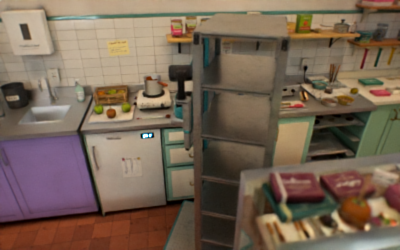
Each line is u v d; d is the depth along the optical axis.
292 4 2.363
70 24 2.144
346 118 2.444
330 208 0.754
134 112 2.133
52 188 2.122
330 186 0.823
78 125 1.957
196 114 1.290
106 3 2.122
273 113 1.190
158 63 2.413
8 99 2.129
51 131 1.884
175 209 2.446
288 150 2.323
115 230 2.245
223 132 1.358
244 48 2.476
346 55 2.683
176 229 2.088
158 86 2.194
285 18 1.408
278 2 2.335
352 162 0.980
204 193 1.713
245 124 1.428
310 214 0.745
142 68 2.410
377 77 2.840
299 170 0.941
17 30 1.997
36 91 2.317
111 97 2.332
